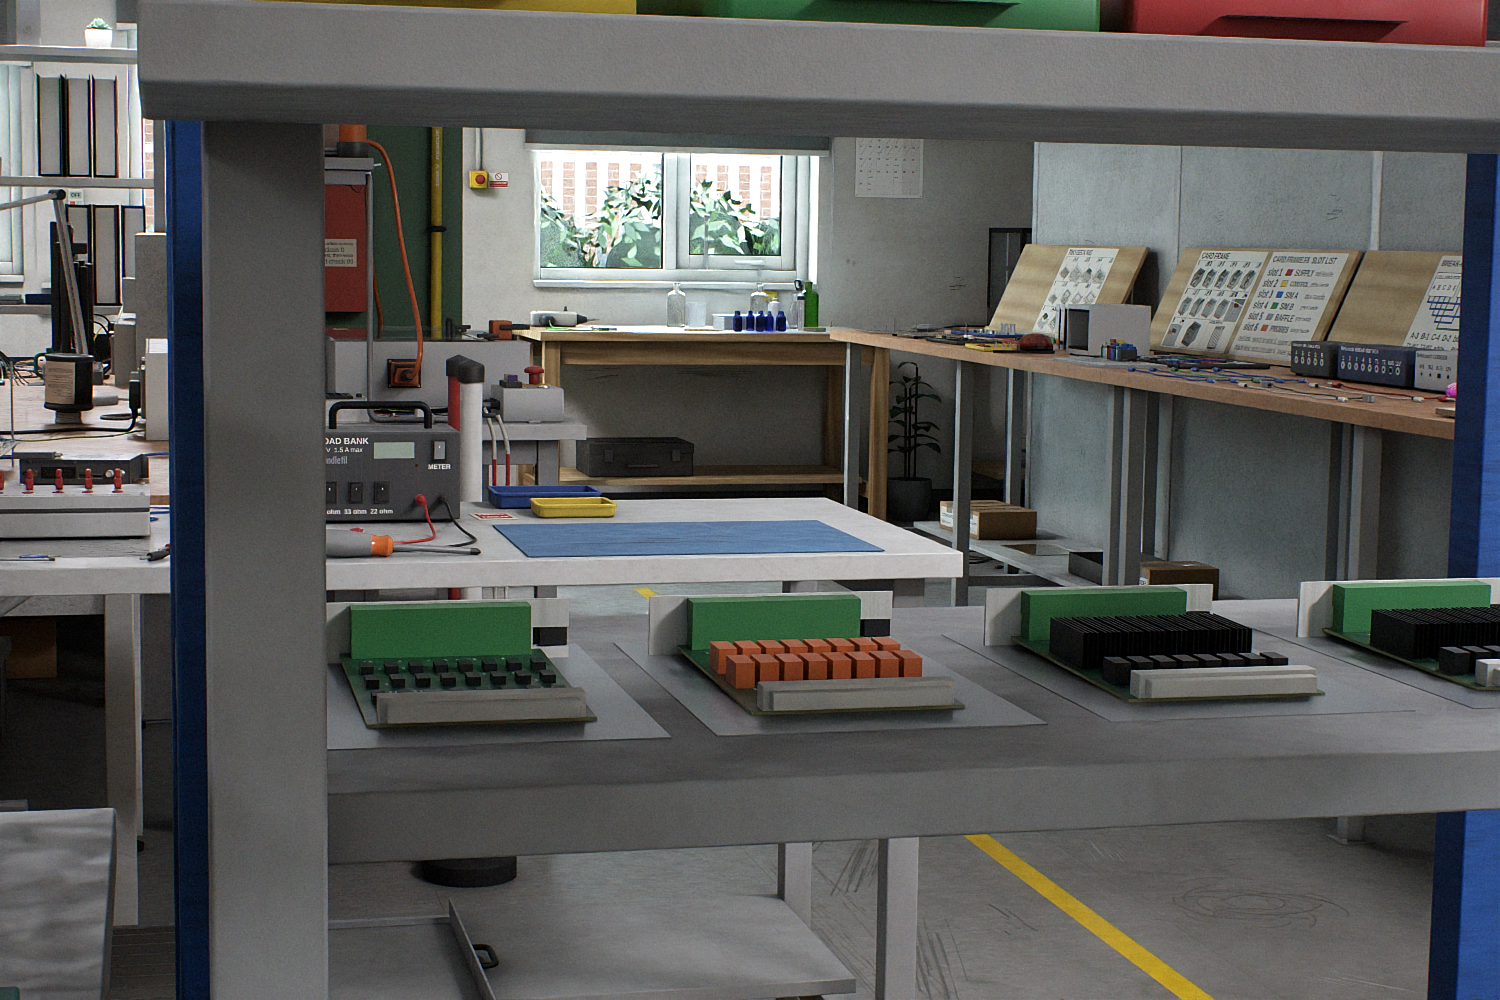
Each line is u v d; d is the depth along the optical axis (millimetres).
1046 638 1261
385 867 4438
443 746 1002
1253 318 6336
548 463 4668
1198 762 1000
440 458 3020
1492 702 1130
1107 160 7593
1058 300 7711
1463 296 1462
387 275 6277
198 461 887
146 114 761
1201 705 1113
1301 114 680
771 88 642
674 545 2830
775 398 10160
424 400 4967
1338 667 1222
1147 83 667
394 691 1102
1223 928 4122
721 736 1031
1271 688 1127
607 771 960
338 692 1113
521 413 4670
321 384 821
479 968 2950
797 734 1038
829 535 2947
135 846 3377
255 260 811
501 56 624
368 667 1136
